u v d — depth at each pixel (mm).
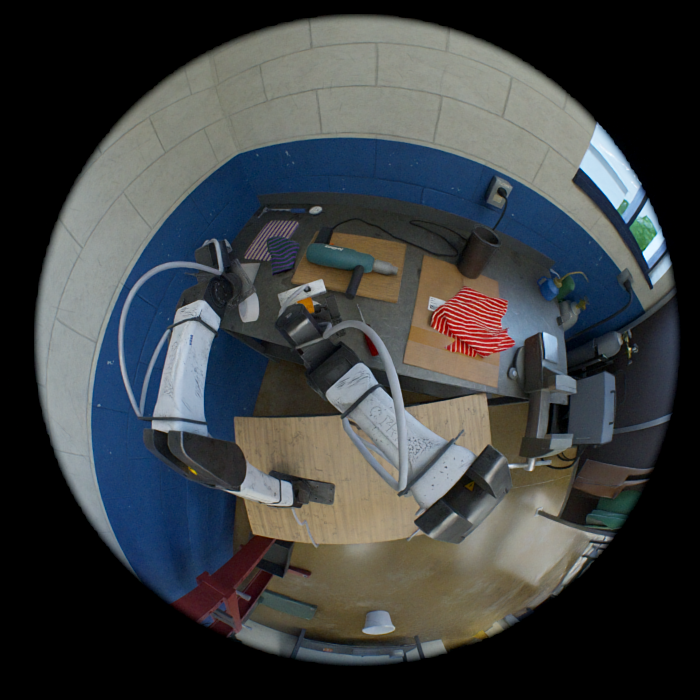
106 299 235
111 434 235
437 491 123
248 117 351
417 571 811
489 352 521
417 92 246
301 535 399
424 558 868
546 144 194
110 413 252
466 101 217
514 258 692
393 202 723
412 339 571
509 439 1178
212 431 864
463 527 109
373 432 188
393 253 661
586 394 663
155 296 447
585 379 704
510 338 559
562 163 210
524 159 311
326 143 506
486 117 242
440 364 544
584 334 930
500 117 214
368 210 777
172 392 155
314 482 458
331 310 426
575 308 675
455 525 103
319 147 525
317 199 783
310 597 673
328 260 588
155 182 253
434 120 335
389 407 200
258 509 426
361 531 408
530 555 593
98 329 217
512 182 426
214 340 833
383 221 748
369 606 621
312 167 622
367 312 607
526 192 427
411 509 429
